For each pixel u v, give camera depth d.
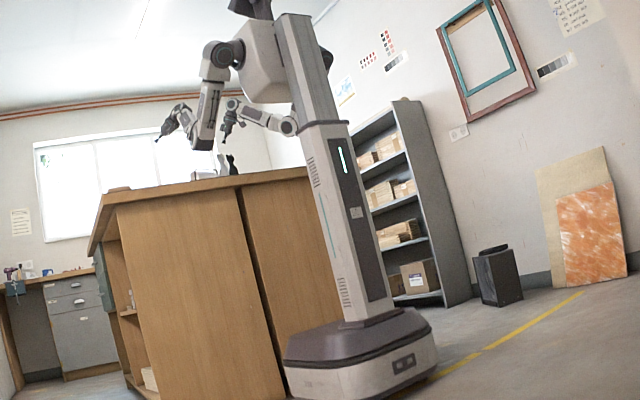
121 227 1.659
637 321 1.307
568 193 2.416
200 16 3.737
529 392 1.116
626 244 2.165
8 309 3.785
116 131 4.691
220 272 1.806
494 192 2.941
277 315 1.877
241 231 1.884
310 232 2.030
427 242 3.533
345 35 3.967
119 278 2.280
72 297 3.628
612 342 1.225
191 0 3.458
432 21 3.113
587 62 2.191
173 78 4.759
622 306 1.566
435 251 3.107
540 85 2.497
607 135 2.179
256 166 5.391
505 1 2.561
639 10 0.411
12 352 3.420
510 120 2.736
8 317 3.720
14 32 2.961
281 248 1.950
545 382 1.142
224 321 1.769
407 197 3.250
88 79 4.166
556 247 2.489
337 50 4.101
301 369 1.511
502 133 2.808
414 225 3.504
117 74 4.277
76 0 2.926
